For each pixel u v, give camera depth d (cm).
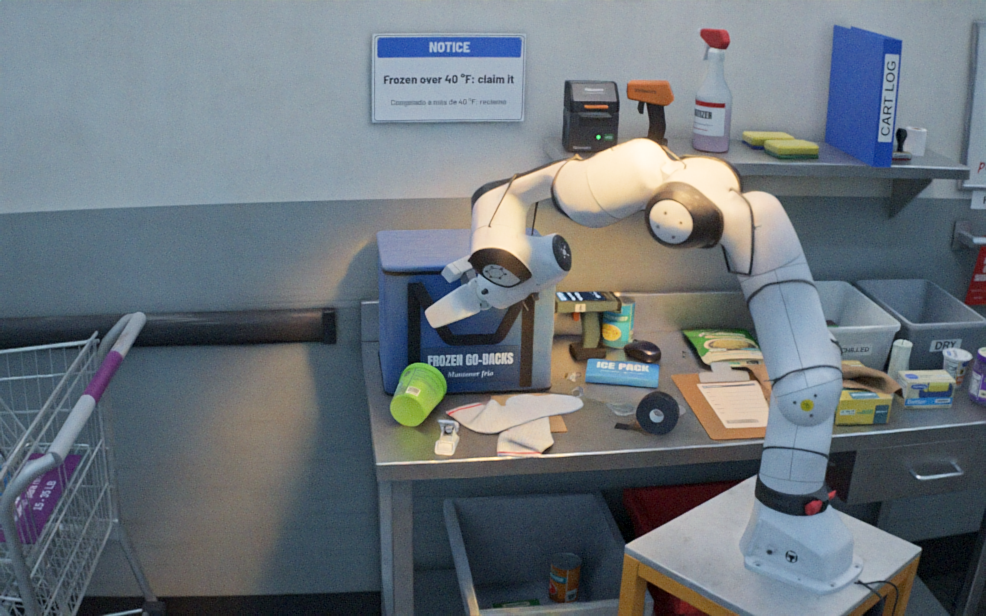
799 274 160.9
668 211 158.9
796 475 169.8
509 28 238.7
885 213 268.2
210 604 280.2
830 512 173.5
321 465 270.2
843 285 267.0
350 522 277.2
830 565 168.7
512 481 279.6
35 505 195.3
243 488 269.4
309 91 237.3
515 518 271.7
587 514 274.4
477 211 192.3
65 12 222.2
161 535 271.0
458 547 249.0
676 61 246.6
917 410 226.6
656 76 247.3
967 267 277.7
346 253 251.8
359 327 258.7
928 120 260.8
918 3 249.2
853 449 217.2
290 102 237.5
